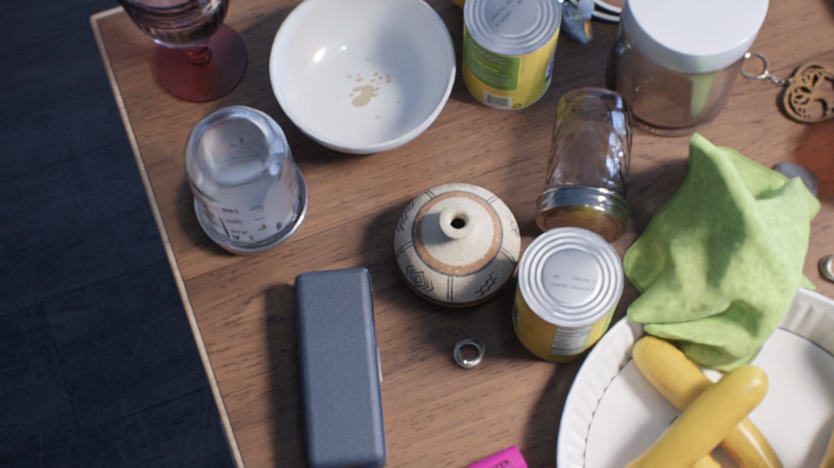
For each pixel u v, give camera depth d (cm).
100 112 198.6
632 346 108.1
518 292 102.7
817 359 108.7
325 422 103.9
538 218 108.9
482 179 114.5
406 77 116.5
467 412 107.8
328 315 106.8
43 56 201.9
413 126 113.9
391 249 112.5
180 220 113.6
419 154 115.3
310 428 103.8
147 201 193.8
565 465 103.0
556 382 108.5
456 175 114.6
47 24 203.7
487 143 115.6
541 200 108.3
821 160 114.7
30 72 201.0
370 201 113.9
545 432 107.1
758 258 102.5
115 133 197.5
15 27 203.5
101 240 191.9
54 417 183.4
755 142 115.3
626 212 107.8
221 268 112.1
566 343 103.8
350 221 113.3
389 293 111.2
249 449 107.0
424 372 108.9
